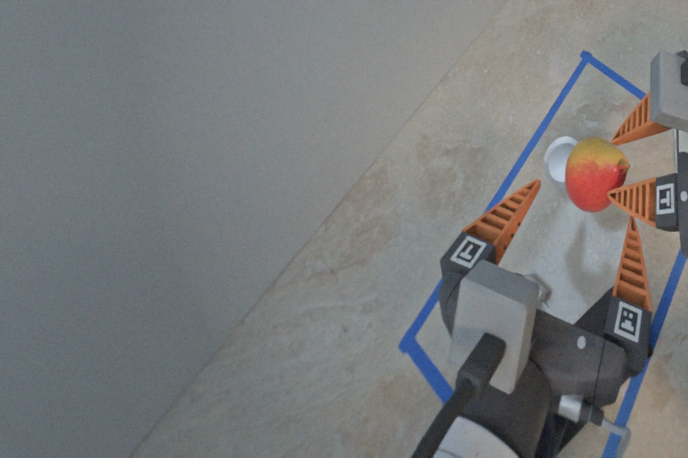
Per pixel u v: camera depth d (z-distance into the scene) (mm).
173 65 260
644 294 219
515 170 455
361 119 424
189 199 299
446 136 480
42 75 211
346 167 430
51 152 225
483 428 135
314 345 369
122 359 298
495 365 119
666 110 158
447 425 96
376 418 340
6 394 246
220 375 359
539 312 188
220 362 364
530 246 411
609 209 429
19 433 259
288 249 400
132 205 268
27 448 265
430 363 359
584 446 327
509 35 561
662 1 588
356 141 429
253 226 355
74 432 287
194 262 320
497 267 141
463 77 525
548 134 478
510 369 127
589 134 477
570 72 525
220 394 352
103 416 301
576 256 404
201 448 332
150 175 271
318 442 333
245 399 349
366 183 451
